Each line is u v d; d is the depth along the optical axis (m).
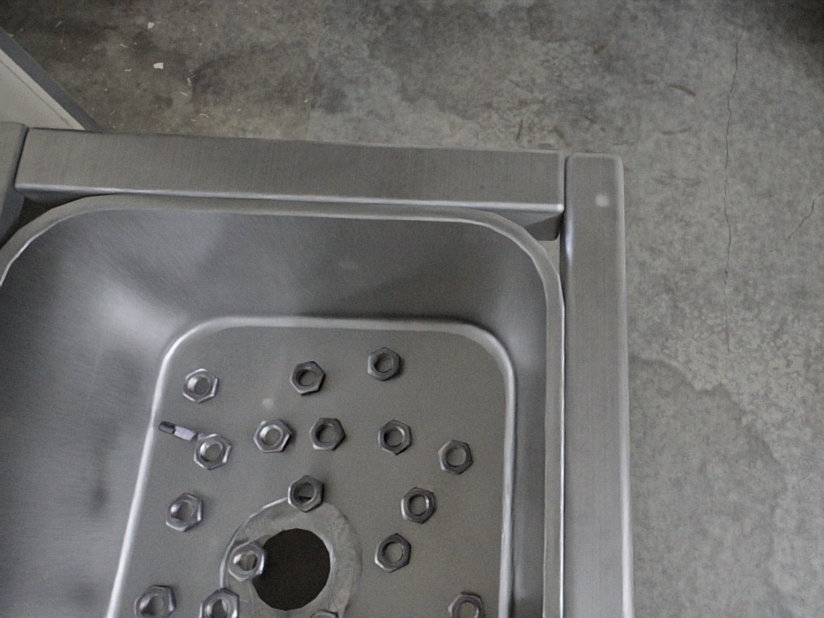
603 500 0.296
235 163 0.341
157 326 0.420
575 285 0.326
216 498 0.413
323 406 0.431
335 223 0.339
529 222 0.351
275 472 0.418
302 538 0.406
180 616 0.393
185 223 0.342
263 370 0.437
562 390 0.309
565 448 0.305
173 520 0.403
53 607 0.355
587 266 0.329
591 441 0.303
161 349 0.432
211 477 0.416
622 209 0.341
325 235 0.350
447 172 0.342
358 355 0.441
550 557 0.287
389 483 0.417
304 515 0.409
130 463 0.410
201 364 0.437
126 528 0.404
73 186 0.335
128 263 0.371
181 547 0.404
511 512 0.410
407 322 0.446
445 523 0.411
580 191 0.341
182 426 0.425
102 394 0.385
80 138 0.343
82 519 0.372
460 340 0.446
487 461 0.423
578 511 0.294
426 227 0.340
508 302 0.389
